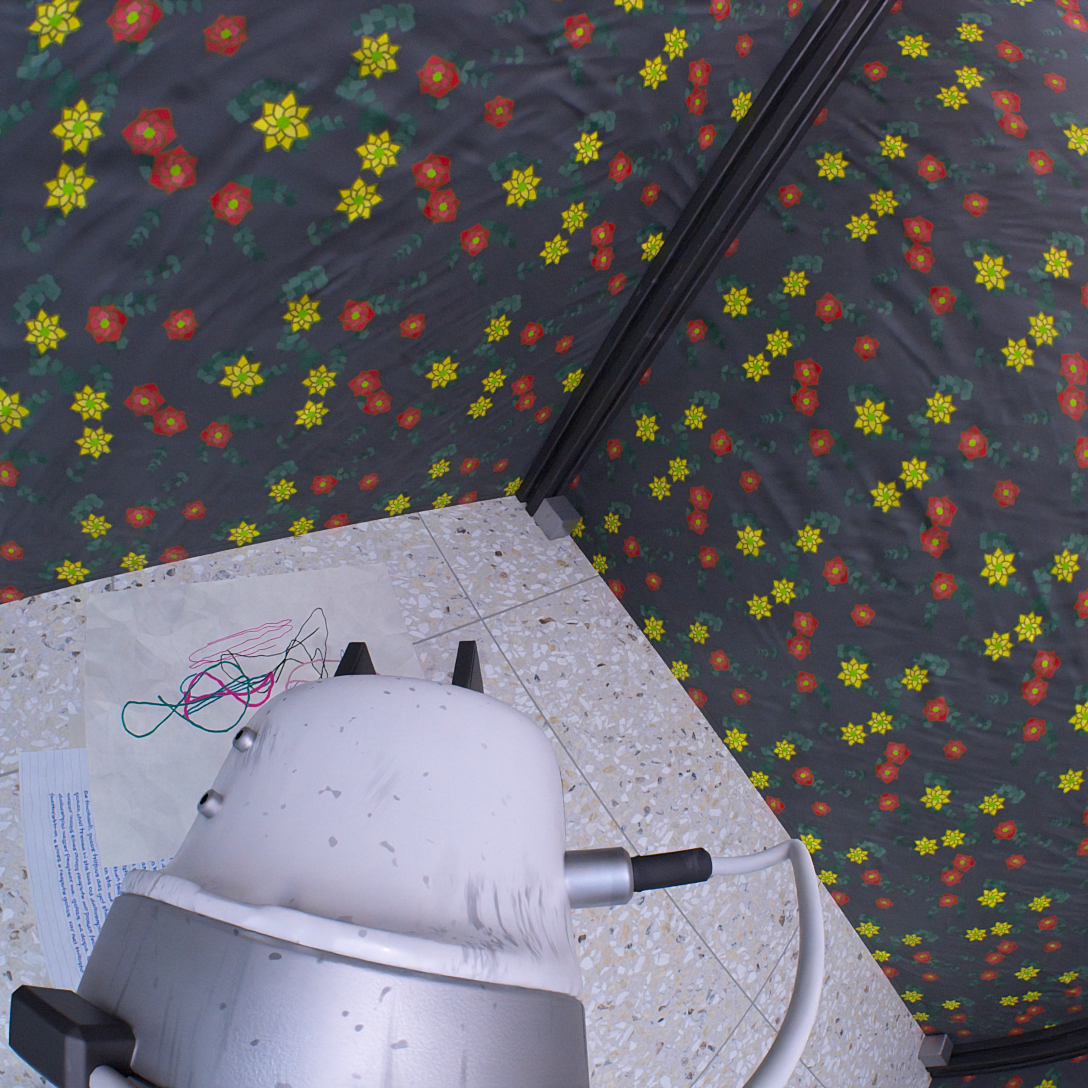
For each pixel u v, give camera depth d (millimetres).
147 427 222
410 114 172
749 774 442
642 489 482
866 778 340
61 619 234
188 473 270
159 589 297
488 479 517
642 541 497
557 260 316
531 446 513
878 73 182
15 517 182
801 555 367
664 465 456
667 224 336
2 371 126
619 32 167
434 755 68
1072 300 150
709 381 397
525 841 62
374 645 366
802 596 373
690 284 370
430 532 478
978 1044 177
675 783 403
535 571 510
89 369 168
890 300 259
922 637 294
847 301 285
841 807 361
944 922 263
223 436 269
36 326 128
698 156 281
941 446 260
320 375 284
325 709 73
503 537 522
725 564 427
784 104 229
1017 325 190
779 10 165
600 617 508
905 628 304
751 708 430
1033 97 98
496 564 490
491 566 485
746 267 339
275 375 261
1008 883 216
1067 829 179
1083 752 179
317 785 59
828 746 369
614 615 520
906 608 302
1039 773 210
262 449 301
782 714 404
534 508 557
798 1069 213
